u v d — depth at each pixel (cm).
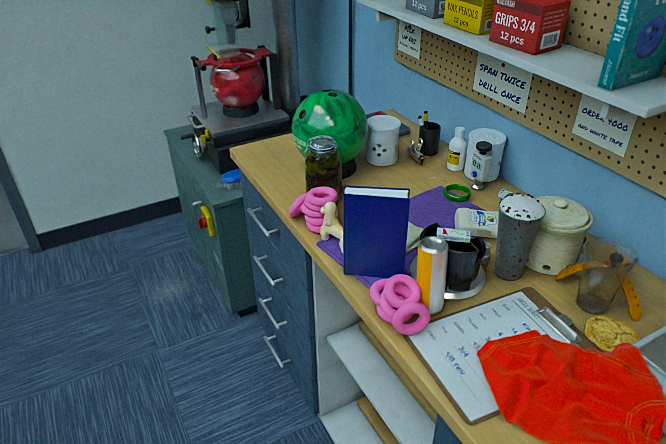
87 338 224.4
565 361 94.4
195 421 191.3
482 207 140.0
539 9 109.4
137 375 208.3
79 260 267.0
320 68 238.6
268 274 167.0
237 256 212.5
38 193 258.7
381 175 154.2
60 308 239.3
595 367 94.3
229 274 215.3
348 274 118.1
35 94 236.3
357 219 109.2
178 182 253.6
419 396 138.1
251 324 229.8
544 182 140.6
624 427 85.2
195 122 223.9
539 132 134.8
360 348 155.0
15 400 199.6
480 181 143.8
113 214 282.6
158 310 237.4
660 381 88.9
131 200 283.8
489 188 147.7
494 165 147.3
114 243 278.1
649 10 91.1
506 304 110.0
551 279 116.7
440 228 109.3
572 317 107.3
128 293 246.7
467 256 106.4
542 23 110.7
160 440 185.4
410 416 136.4
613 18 109.0
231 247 208.8
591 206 129.4
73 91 243.2
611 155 118.4
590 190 128.3
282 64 215.1
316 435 186.2
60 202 266.1
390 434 171.2
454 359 98.5
